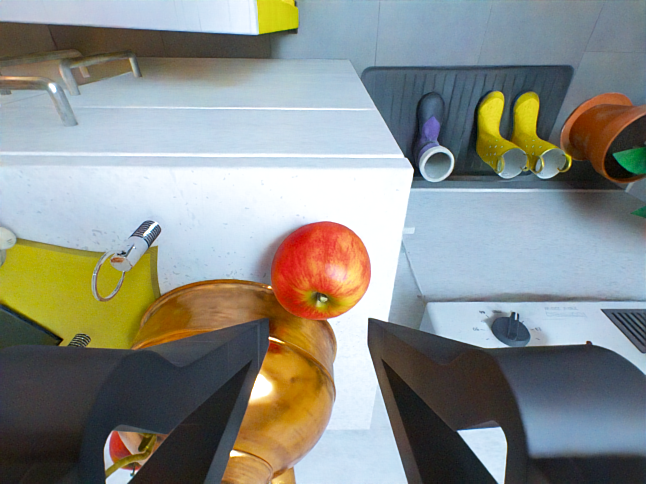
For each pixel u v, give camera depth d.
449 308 0.514
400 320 0.601
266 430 0.211
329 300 0.198
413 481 0.070
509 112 0.982
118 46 0.875
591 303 0.527
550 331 0.478
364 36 0.867
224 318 0.227
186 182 0.210
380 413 0.457
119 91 0.416
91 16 0.312
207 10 0.310
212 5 0.308
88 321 0.286
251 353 0.093
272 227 0.231
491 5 0.832
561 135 1.011
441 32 0.864
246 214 0.224
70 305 0.274
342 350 0.317
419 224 0.889
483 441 0.428
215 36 0.863
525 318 0.498
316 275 0.182
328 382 0.252
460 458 0.070
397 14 0.840
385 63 0.906
